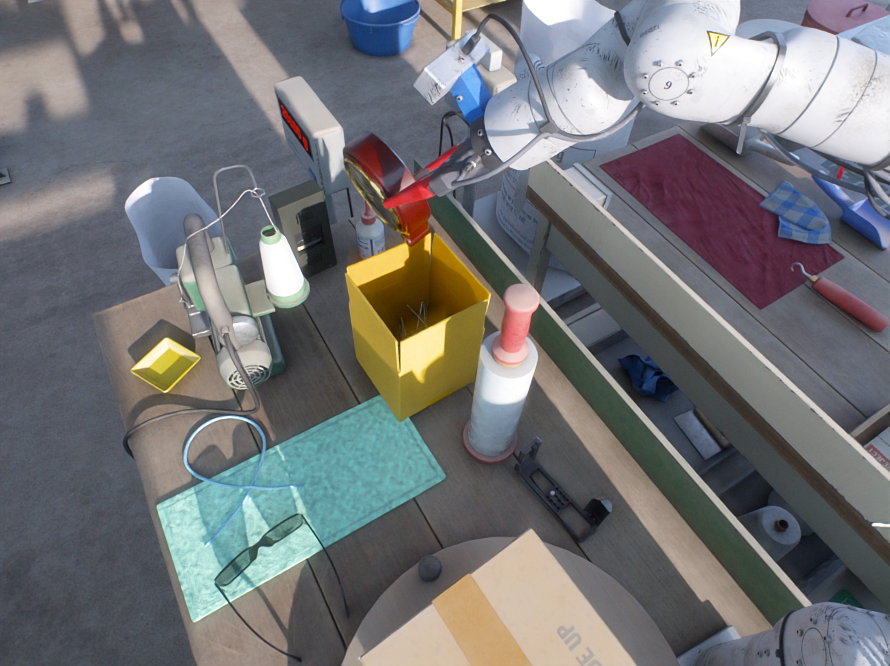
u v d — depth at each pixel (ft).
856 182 7.645
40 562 5.278
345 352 3.415
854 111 1.240
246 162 8.739
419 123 9.482
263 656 2.474
